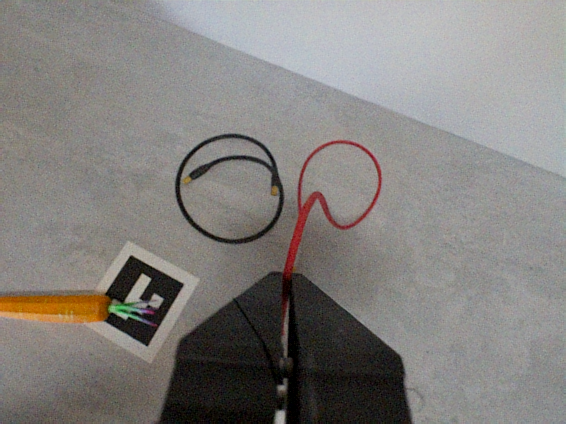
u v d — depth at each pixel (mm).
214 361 86
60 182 459
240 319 106
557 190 442
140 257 426
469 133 455
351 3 369
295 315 118
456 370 381
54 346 397
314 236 430
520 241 423
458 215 435
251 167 460
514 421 365
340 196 445
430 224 432
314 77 495
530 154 439
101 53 522
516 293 405
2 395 383
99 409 376
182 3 486
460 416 368
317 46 442
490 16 318
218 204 445
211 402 81
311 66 478
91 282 418
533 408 369
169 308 407
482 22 326
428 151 462
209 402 81
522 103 381
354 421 80
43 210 448
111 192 453
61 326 404
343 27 400
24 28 540
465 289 407
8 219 445
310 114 483
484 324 395
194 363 87
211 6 466
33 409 378
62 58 521
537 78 349
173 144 473
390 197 444
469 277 411
